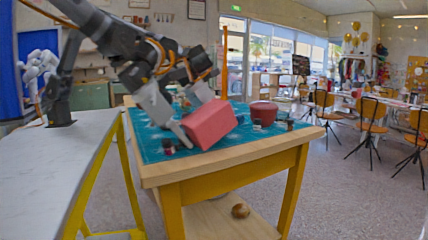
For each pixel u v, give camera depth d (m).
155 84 0.393
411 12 4.499
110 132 0.561
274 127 0.686
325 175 1.832
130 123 0.708
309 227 1.172
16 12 2.346
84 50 3.154
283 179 1.807
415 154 1.511
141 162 0.416
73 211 0.219
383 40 6.122
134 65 0.360
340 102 6.440
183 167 0.405
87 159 0.336
